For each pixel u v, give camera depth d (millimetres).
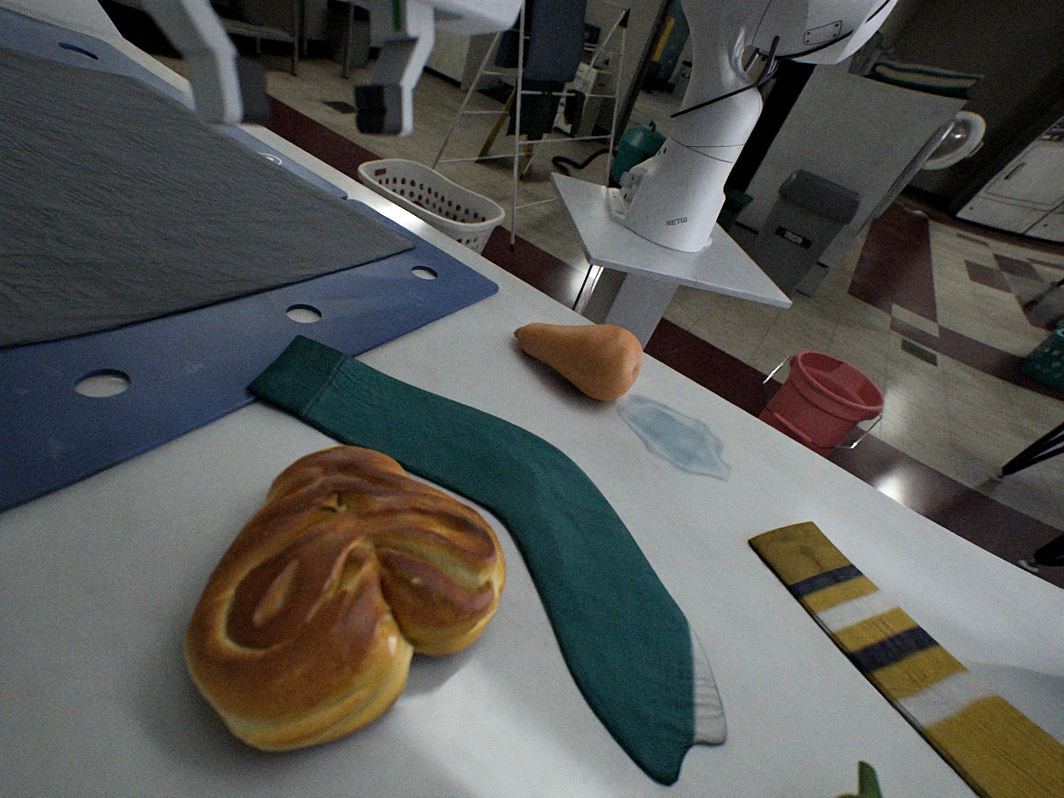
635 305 965
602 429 471
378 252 574
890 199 3184
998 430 2752
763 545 413
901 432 2453
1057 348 3355
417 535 277
